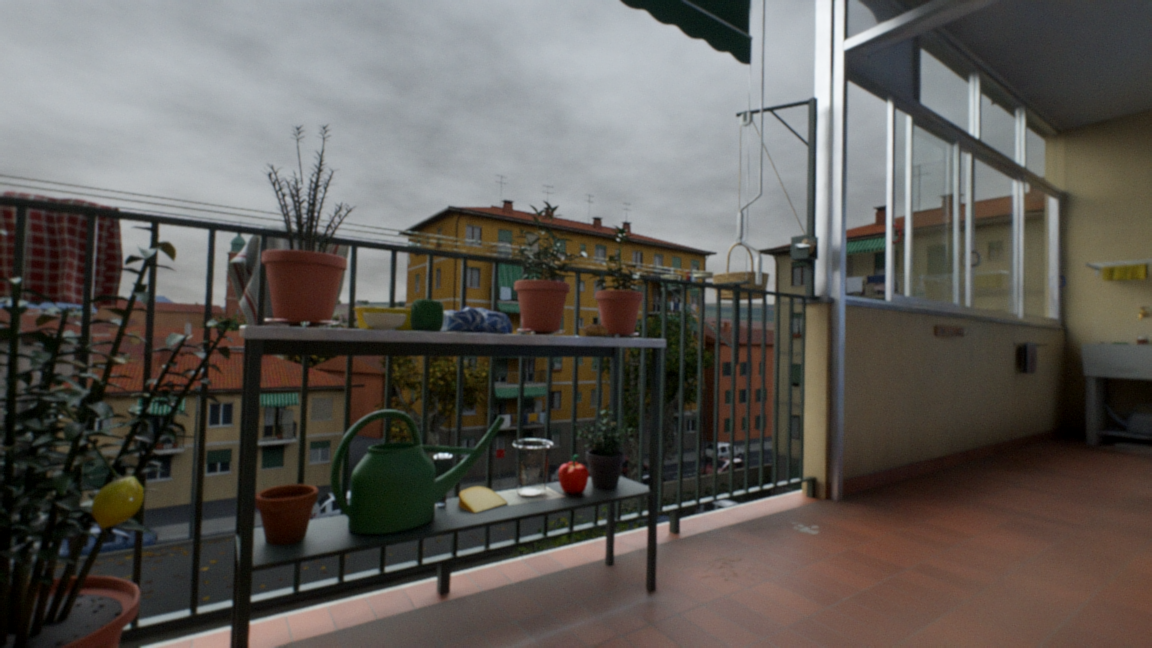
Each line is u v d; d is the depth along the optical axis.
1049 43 3.560
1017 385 4.143
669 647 1.293
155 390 0.988
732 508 2.405
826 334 2.610
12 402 0.773
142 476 1.156
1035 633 1.405
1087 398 4.406
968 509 2.490
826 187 2.673
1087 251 4.758
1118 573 1.807
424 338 1.188
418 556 1.500
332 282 1.155
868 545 2.000
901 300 3.119
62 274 1.314
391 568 1.463
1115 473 3.337
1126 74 3.925
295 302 1.108
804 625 1.413
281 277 1.101
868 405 2.833
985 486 2.925
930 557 1.901
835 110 2.655
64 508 0.780
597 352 1.743
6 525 0.722
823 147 2.695
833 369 2.609
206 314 1.224
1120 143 4.611
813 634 1.370
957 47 3.617
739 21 2.307
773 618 1.445
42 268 1.296
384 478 1.188
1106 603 1.587
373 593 1.530
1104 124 4.699
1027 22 3.340
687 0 2.122
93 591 0.973
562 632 1.346
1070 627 1.441
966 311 3.756
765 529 2.140
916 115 3.252
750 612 1.474
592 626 1.379
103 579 0.983
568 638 1.320
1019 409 4.164
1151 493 2.875
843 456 2.686
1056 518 2.392
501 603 1.483
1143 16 3.249
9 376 0.766
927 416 3.236
